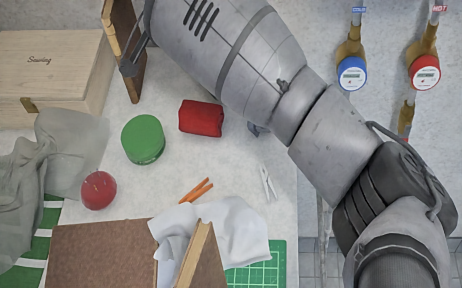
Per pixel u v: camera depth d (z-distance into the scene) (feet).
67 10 3.060
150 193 2.599
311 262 5.570
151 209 2.542
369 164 1.592
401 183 1.429
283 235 2.435
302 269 5.524
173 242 2.187
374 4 2.995
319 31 3.163
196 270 1.684
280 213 2.507
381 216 1.318
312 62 3.374
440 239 1.278
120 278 2.231
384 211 1.335
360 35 2.968
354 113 1.646
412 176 1.474
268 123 1.745
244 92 1.662
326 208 4.909
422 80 3.043
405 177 1.440
